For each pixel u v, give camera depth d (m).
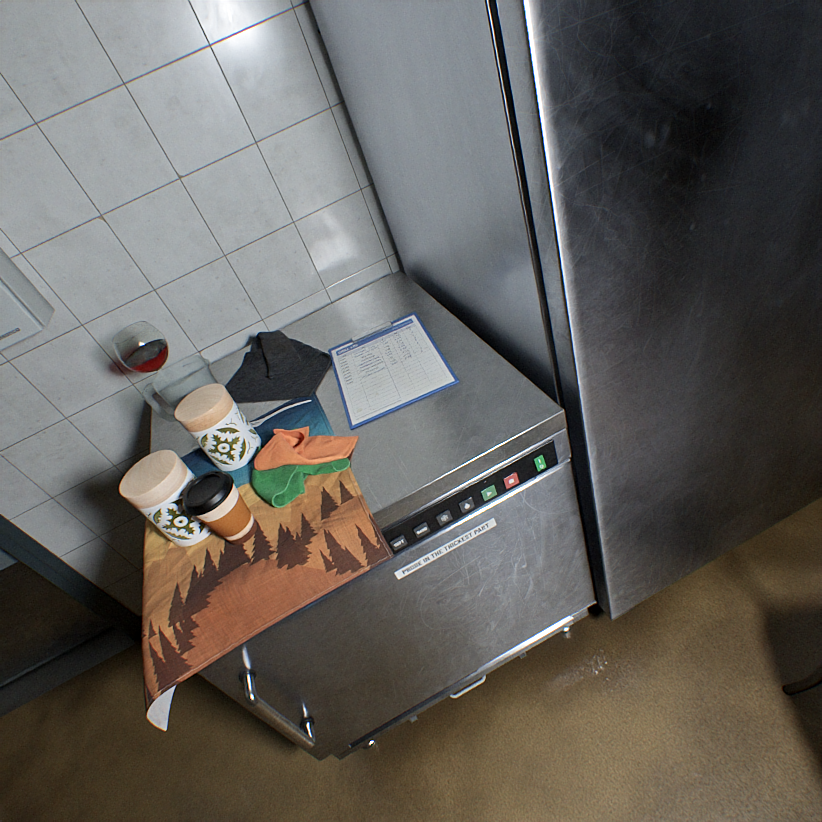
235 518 0.824
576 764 1.252
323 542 0.810
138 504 0.825
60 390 1.398
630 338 0.814
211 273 1.376
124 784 1.579
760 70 0.645
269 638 0.890
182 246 1.317
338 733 1.143
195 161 1.230
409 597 0.970
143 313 1.368
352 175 1.370
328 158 1.328
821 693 1.200
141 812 1.503
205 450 0.989
